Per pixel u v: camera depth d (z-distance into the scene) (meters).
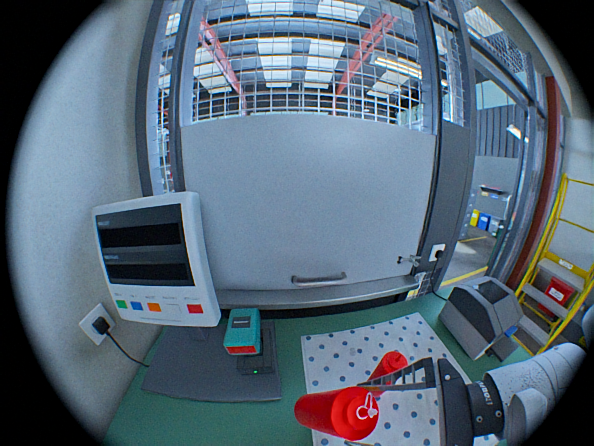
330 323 0.501
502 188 3.022
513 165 2.542
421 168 0.471
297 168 0.433
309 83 6.225
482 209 3.825
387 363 0.232
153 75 0.290
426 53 0.348
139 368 0.236
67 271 0.137
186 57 0.281
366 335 0.444
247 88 6.336
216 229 0.463
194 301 0.258
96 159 0.213
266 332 0.390
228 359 0.337
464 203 0.575
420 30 0.317
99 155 0.220
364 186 0.472
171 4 0.185
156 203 0.221
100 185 0.239
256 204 0.454
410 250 0.583
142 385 0.189
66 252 0.140
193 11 0.205
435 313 0.481
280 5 2.114
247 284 0.546
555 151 0.462
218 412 0.210
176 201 0.231
